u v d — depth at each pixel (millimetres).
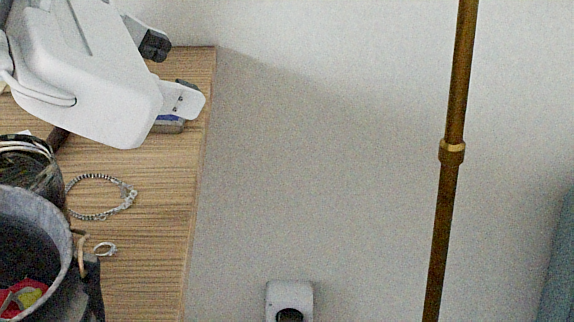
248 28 1153
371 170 1277
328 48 1168
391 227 1335
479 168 1272
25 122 1028
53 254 716
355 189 1297
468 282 1396
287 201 1311
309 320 1384
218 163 1274
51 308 608
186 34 1160
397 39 1159
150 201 912
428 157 1263
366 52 1170
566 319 1243
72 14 552
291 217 1327
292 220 1331
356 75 1190
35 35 488
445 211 1074
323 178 1286
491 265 1375
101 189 928
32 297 700
